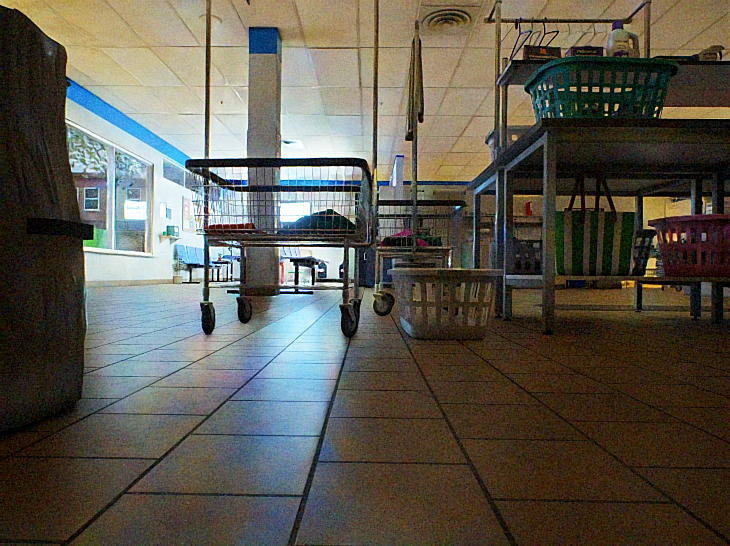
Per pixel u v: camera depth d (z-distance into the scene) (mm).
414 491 565
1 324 727
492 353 1573
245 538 461
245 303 2376
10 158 758
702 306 4119
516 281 2519
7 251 741
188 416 848
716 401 994
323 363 1364
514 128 3081
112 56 6045
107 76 6683
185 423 809
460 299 2372
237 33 5440
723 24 5126
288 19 5127
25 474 599
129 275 8521
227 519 496
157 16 5097
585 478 607
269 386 1080
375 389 1063
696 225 2249
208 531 473
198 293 5766
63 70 892
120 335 1909
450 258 2899
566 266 2331
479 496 554
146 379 1135
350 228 2051
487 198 10794
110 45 5764
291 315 2904
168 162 10277
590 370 1307
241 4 4851
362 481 591
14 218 752
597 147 2378
